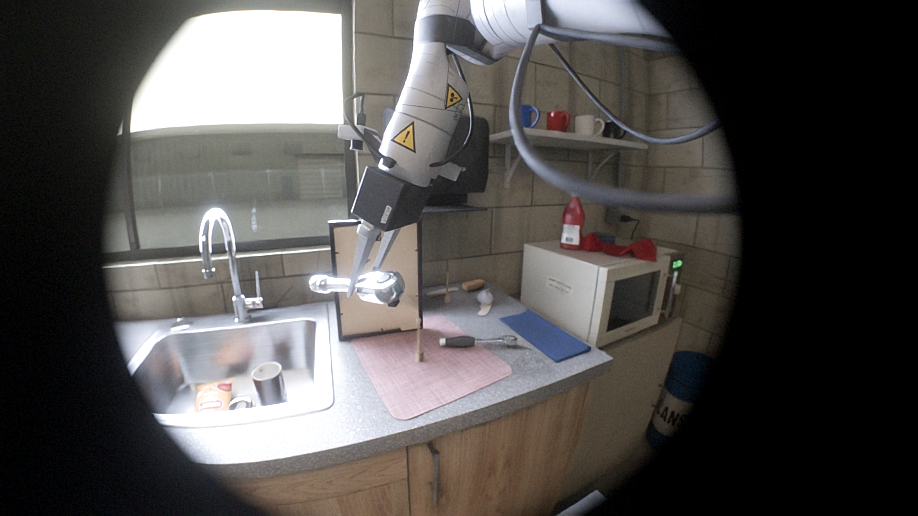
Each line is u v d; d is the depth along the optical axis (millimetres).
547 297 1010
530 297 1100
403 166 294
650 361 952
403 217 329
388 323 767
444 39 248
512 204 1182
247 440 413
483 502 638
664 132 1334
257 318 847
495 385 562
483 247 1173
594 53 1193
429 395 537
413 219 364
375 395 539
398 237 728
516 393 536
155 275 787
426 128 283
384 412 495
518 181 1172
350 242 698
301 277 949
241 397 721
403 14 895
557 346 685
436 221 1079
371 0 852
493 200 1147
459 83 275
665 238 1393
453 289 1074
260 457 384
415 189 319
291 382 802
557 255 951
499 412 522
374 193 301
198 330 757
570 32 131
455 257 1137
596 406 875
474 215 1131
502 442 605
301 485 453
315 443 422
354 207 314
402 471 523
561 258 935
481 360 645
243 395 732
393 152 293
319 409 494
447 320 840
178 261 812
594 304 817
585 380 600
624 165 1382
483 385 561
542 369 605
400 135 287
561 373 587
